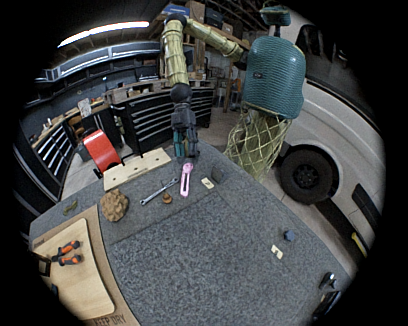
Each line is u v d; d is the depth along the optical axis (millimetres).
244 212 319
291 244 234
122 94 827
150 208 313
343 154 512
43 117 753
